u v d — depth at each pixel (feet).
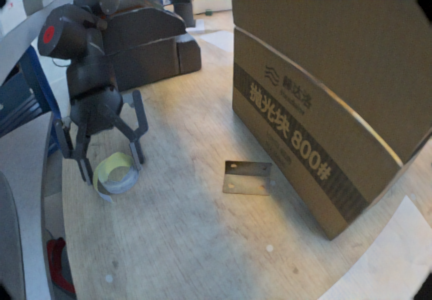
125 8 1.544
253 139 1.145
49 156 4.317
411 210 0.783
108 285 0.675
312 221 0.836
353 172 0.572
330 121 0.611
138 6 1.582
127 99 0.968
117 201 0.927
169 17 1.216
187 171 1.029
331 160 0.656
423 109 0.289
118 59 1.268
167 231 0.839
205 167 1.041
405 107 0.338
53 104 1.428
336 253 0.729
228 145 1.124
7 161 1.005
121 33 1.157
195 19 2.352
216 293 0.673
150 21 1.185
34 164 0.987
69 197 0.933
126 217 0.877
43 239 0.724
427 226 0.697
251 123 1.127
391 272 0.609
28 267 0.607
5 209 0.771
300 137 0.782
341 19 0.405
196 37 2.074
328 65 0.531
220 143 1.134
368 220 0.800
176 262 0.755
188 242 0.809
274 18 0.647
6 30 7.180
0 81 0.435
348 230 0.786
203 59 1.732
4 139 1.149
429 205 0.773
